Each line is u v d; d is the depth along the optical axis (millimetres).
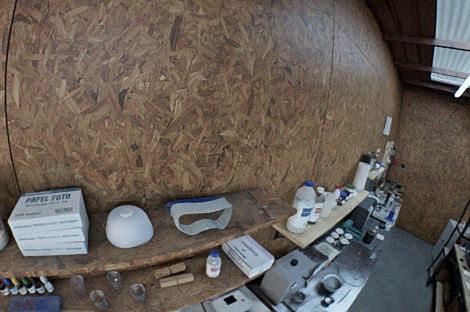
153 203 521
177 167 534
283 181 847
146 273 537
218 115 558
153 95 434
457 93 1386
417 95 2454
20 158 262
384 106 1741
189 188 578
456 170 1848
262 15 522
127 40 348
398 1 724
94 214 409
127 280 482
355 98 1102
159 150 489
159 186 518
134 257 319
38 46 222
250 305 748
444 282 1136
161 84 437
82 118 347
